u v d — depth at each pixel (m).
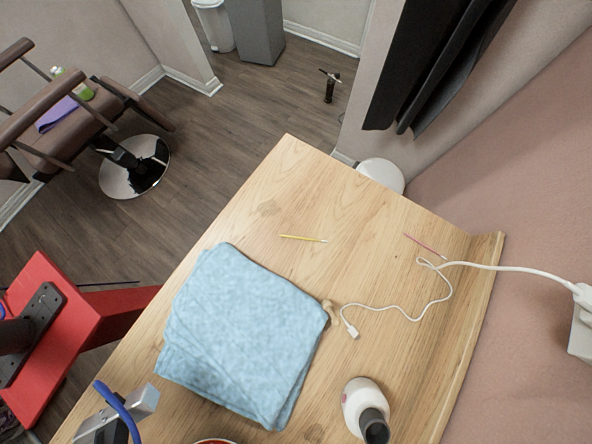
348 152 1.207
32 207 1.214
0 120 0.939
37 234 1.147
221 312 0.293
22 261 1.083
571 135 0.273
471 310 0.280
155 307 0.321
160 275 1.078
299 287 0.336
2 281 1.034
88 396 0.270
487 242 0.324
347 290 0.335
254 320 0.290
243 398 0.263
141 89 1.568
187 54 1.265
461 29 0.405
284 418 0.258
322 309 0.297
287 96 1.561
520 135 0.400
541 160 0.313
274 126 1.451
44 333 0.290
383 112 0.707
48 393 0.260
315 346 0.291
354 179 0.410
